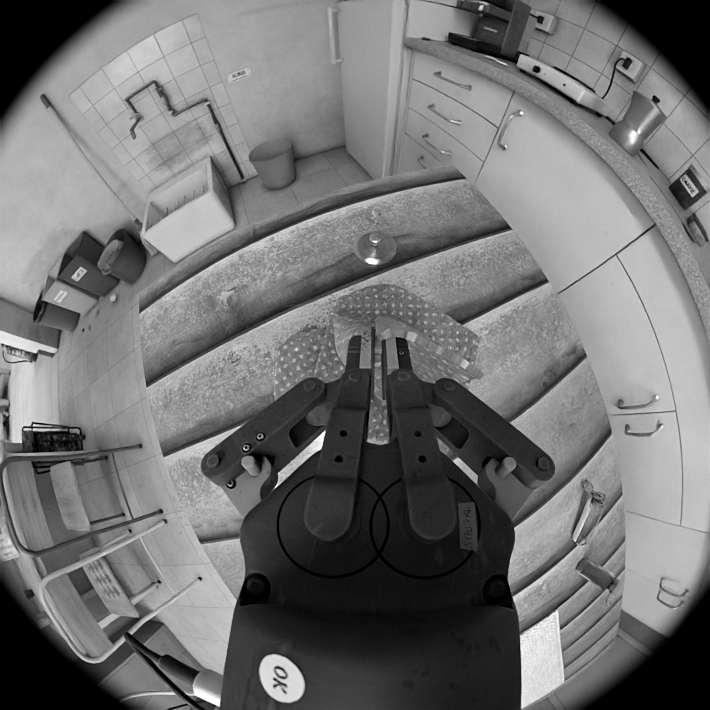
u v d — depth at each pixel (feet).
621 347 1.288
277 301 1.078
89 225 2.701
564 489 0.816
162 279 1.148
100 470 2.866
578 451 0.859
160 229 2.994
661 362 0.889
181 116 2.230
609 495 0.764
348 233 1.161
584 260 1.401
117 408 3.202
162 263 3.922
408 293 0.987
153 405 0.969
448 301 1.060
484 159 1.843
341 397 0.296
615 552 0.629
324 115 3.608
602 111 0.727
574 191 1.159
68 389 3.297
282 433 0.268
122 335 3.564
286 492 0.202
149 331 1.069
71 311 3.462
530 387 0.954
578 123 0.698
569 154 0.993
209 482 0.883
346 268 1.109
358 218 1.185
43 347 3.055
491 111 1.338
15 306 2.004
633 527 1.067
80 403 3.215
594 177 0.918
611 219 0.971
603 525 0.715
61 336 3.682
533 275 1.094
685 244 0.432
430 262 1.111
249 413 0.960
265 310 1.069
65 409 3.169
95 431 3.072
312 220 1.191
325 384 0.338
